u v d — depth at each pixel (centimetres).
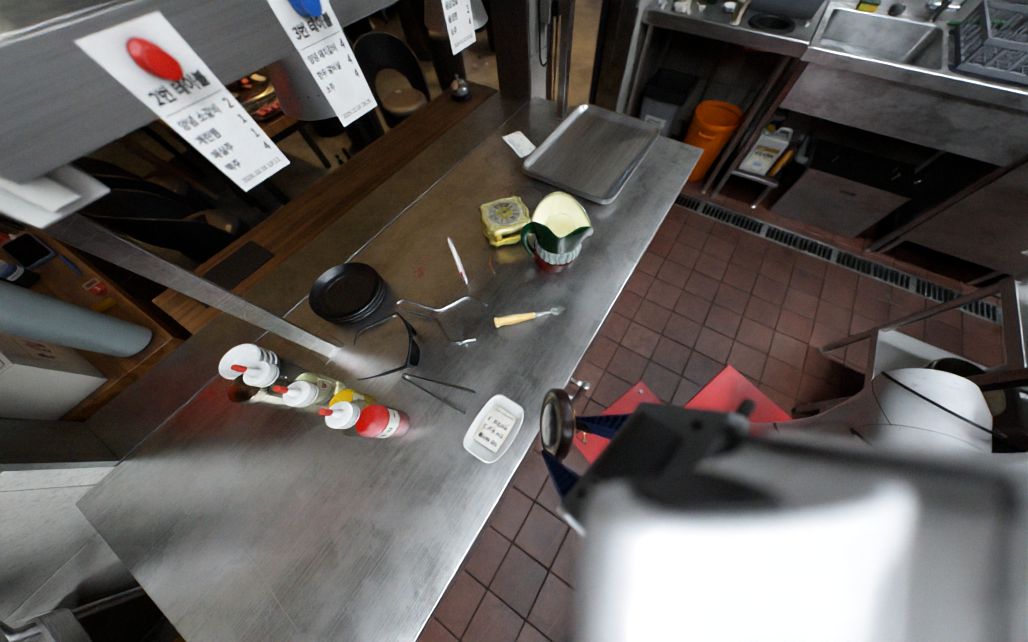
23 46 16.3
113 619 66.0
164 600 43.9
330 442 53.6
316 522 48.2
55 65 17.3
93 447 51.8
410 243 74.7
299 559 46.0
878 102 133.0
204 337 63.3
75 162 140.4
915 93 125.7
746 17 143.9
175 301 67.6
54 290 75.3
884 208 168.7
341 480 50.9
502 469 51.4
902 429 35.1
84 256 90.9
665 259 184.8
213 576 45.2
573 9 74.8
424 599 43.7
